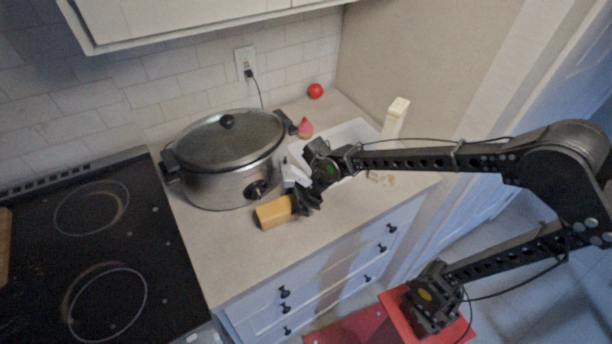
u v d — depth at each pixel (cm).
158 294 68.0
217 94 100.8
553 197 33.2
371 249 111.3
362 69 109.3
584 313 155.2
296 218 82.0
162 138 100.7
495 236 184.8
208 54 90.1
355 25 103.6
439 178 94.0
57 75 73.5
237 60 95.9
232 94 103.9
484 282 165.0
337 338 143.3
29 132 78.5
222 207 80.8
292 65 109.4
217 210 83.8
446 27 75.3
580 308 156.9
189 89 94.3
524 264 43.3
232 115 75.3
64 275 70.4
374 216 83.8
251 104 111.2
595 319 153.4
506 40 64.7
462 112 80.6
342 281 117.1
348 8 103.4
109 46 50.4
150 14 48.8
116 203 84.6
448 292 57.7
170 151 74.5
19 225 79.1
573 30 61.4
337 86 127.5
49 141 82.5
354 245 94.3
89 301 66.6
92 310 65.4
